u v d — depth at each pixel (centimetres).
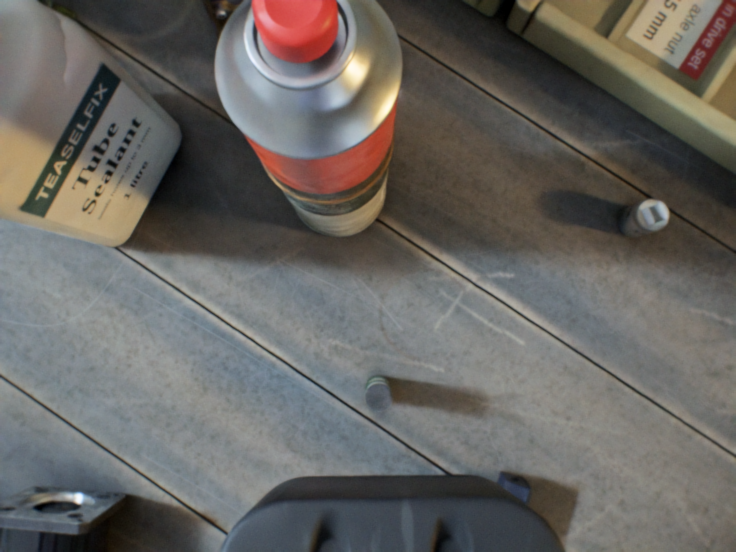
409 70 39.9
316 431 38.7
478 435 38.5
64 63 25.2
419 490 9.4
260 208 39.5
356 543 8.6
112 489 38.6
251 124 19.4
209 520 38.8
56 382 39.1
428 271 39.1
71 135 27.5
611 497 38.1
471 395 38.6
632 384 38.5
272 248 39.4
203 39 40.3
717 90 37.1
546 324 38.8
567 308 38.8
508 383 38.6
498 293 39.0
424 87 39.9
